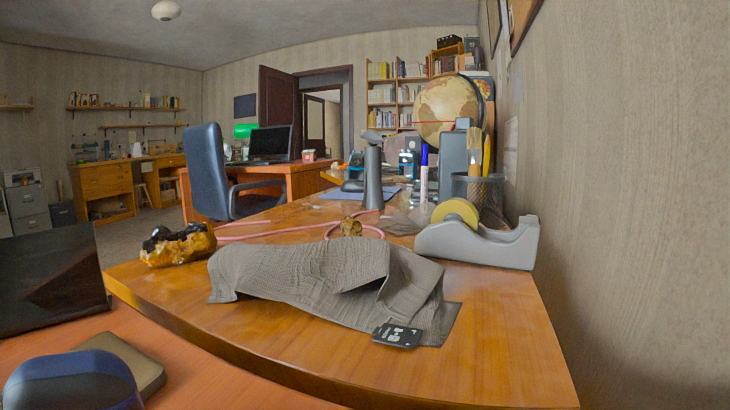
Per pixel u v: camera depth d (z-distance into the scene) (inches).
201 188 59.65
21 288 4.38
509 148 49.76
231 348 7.26
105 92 119.21
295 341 7.53
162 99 156.01
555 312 19.36
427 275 9.96
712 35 4.35
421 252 13.88
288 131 75.52
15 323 3.96
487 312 8.84
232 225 19.13
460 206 13.33
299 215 22.41
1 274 4.04
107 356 2.47
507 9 38.33
